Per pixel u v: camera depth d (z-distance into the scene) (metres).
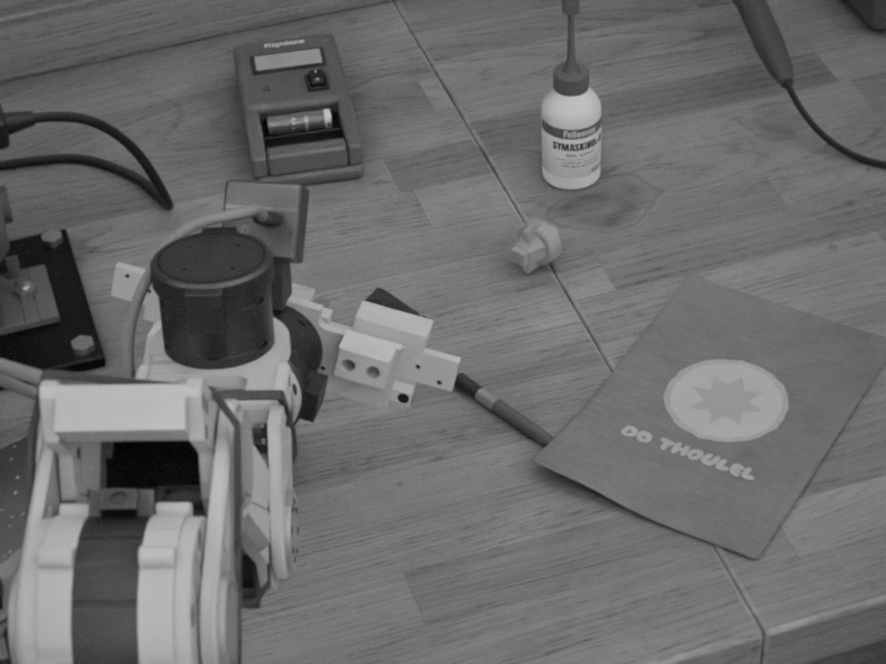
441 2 1.738
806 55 1.659
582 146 1.508
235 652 0.817
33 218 1.537
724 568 1.248
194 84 1.661
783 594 1.229
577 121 1.493
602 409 1.353
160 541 0.787
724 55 1.662
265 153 1.532
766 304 1.427
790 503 1.282
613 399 1.361
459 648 1.209
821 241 1.478
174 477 0.995
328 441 1.345
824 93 1.617
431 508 1.296
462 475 1.317
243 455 0.857
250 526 0.930
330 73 1.606
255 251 1.076
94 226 1.526
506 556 1.263
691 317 1.419
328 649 1.213
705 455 1.318
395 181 1.551
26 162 1.582
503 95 1.630
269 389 1.052
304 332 1.179
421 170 1.560
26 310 1.431
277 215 1.138
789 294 1.436
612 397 1.362
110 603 0.773
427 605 1.236
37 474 0.836
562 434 1.329
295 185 1.149
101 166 1.576
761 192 1.524
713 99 1.616
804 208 1.508
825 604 1.222
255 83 1.600
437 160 1.569
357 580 1.253
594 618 1.222
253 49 1.636
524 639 1.213
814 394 1.357
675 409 1.352
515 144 1.580
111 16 1.668
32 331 1.424
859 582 1.233
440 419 1.356
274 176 1.541
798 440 1.324
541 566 1.255
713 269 1.460
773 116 1.596
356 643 1.215
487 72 1.655
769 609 1.221
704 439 1.330
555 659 1.200
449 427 1.350
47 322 1.426
